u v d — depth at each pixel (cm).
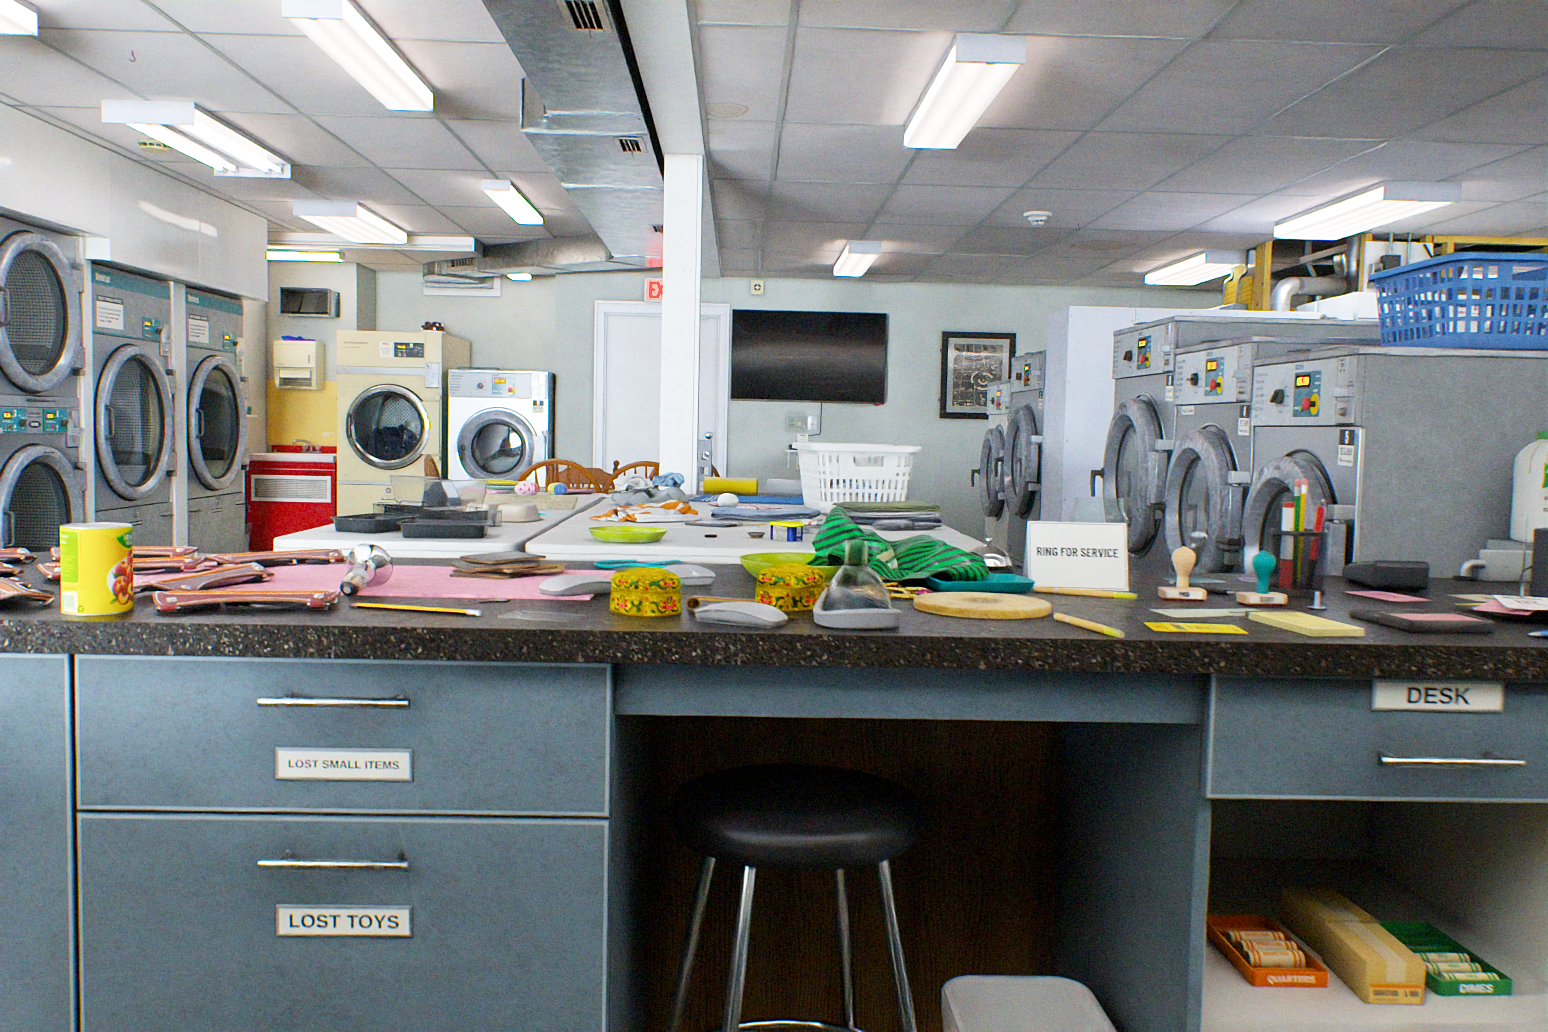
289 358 1039.5
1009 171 595.5
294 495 1016.4
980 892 222.9
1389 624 164.6
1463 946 179.2
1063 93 456.8
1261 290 796.0
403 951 152.7
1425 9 359.8
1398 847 212.4
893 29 387.9
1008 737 221.1
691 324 574.5
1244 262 828.2
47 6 439.9
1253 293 808.2
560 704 151.1
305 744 150.6
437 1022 153.4
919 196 664.6
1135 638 150.6
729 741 219.7
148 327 757.1
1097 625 154.6
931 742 220.8
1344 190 622.8
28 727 149.5
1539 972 174.8
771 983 223.0
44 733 149.6
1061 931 218.7
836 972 223.2
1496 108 464.0
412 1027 153.4
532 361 1126.0
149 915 151.5
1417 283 382.2
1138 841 178.4
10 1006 151.8
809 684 153.9
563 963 153.4
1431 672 150.9
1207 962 177.2
